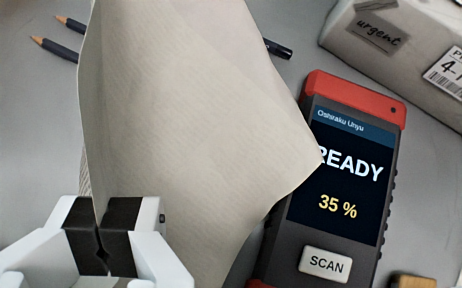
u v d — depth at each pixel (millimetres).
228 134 208
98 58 85
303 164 198
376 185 209
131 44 198
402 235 225
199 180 209
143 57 203
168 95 209
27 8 255
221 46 214
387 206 207
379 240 199
